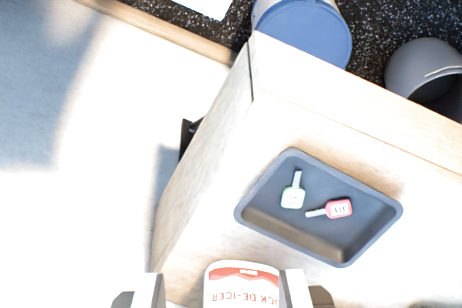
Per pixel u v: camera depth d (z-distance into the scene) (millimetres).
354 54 1543
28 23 1225
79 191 922
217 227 754
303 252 745
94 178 960
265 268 781
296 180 703
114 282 818
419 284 817
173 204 862
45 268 784
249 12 1478
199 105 1279
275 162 667
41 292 753
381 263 793
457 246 776
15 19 1214
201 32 1507
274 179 707
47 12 1294
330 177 705
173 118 1196
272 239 766
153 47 1386
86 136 1031
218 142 756
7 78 1054
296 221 744
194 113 1246
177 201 846
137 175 1013
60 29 1263
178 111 1224
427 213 743
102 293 795
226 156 700
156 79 1282
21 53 1132
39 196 876
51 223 848
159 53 1377
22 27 1203
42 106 1039
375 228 733
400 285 817
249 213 726
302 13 1281
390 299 833
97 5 1392
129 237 896
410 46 1494
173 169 1070
